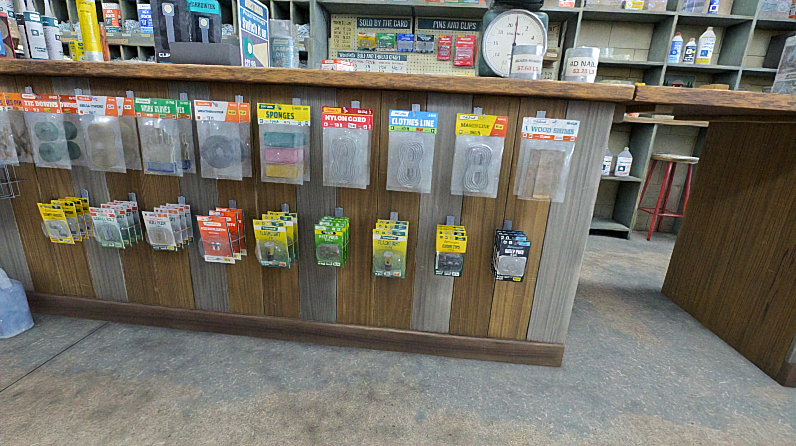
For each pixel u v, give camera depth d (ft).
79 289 4.501
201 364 3.901
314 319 4.312
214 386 3.604
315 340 4.349
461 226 3.704
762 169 4.461
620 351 4.524
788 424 3.468
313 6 8.117
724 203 5.016
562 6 7.839
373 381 3.802
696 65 8.028
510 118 3.474
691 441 3.238
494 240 3.718
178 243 3.875
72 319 4.550
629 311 5.530
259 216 3.999
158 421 3.160
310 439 3.081
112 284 4.428
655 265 7.470
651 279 6.758
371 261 4.036
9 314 4.099
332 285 4.159
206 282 4.303
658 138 9.269
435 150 3.628
